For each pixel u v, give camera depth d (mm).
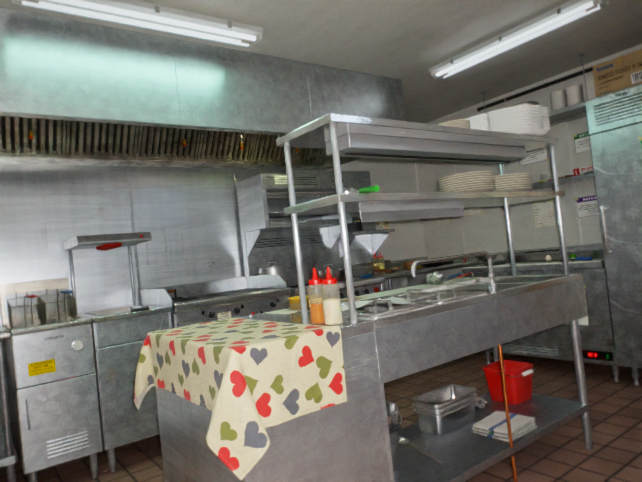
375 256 4804
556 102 4201
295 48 3197
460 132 2094
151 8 2443
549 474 2297
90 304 3544
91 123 3319
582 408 2470
